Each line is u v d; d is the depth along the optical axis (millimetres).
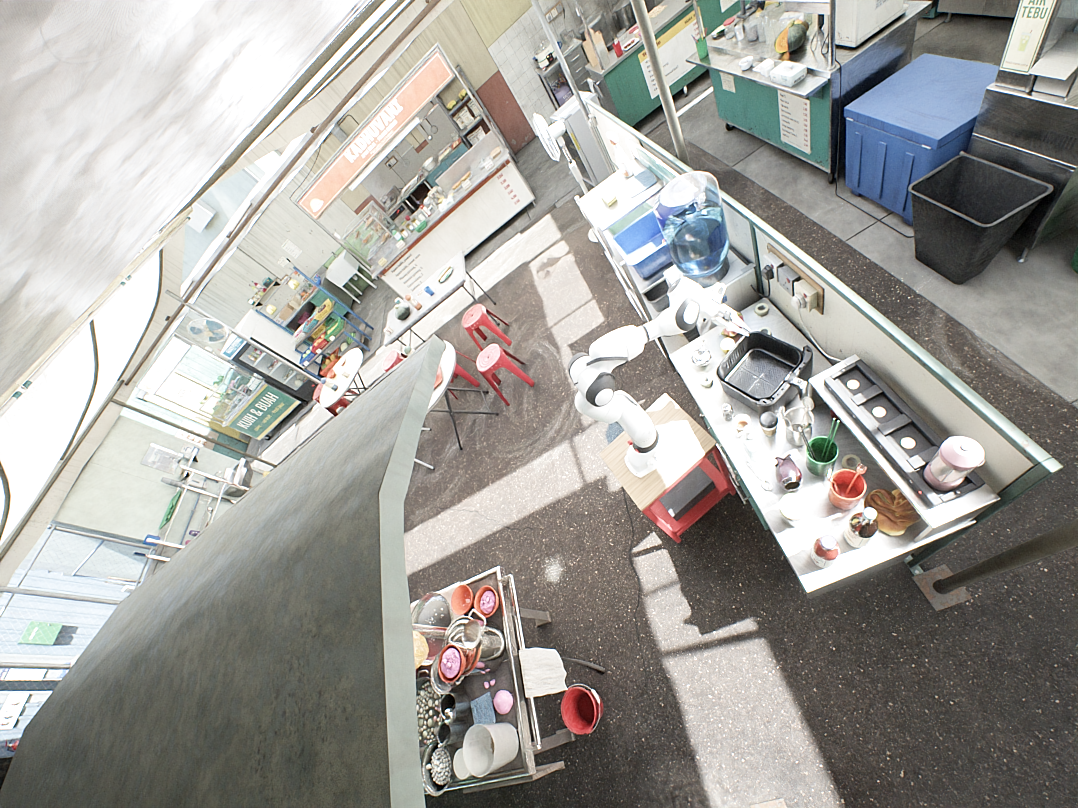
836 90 2156
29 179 227
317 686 596
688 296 1257
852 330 1143
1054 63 1288
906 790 1283
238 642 779
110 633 1632
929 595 1490
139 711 932
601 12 5058
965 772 1222
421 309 3936
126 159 335
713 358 1677
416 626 1545
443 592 1985
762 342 1514
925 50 2742
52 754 1210
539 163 5875
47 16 153
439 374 3118
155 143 368
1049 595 1292
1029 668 1244
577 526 2631
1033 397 1562
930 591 1493
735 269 1666
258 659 715
